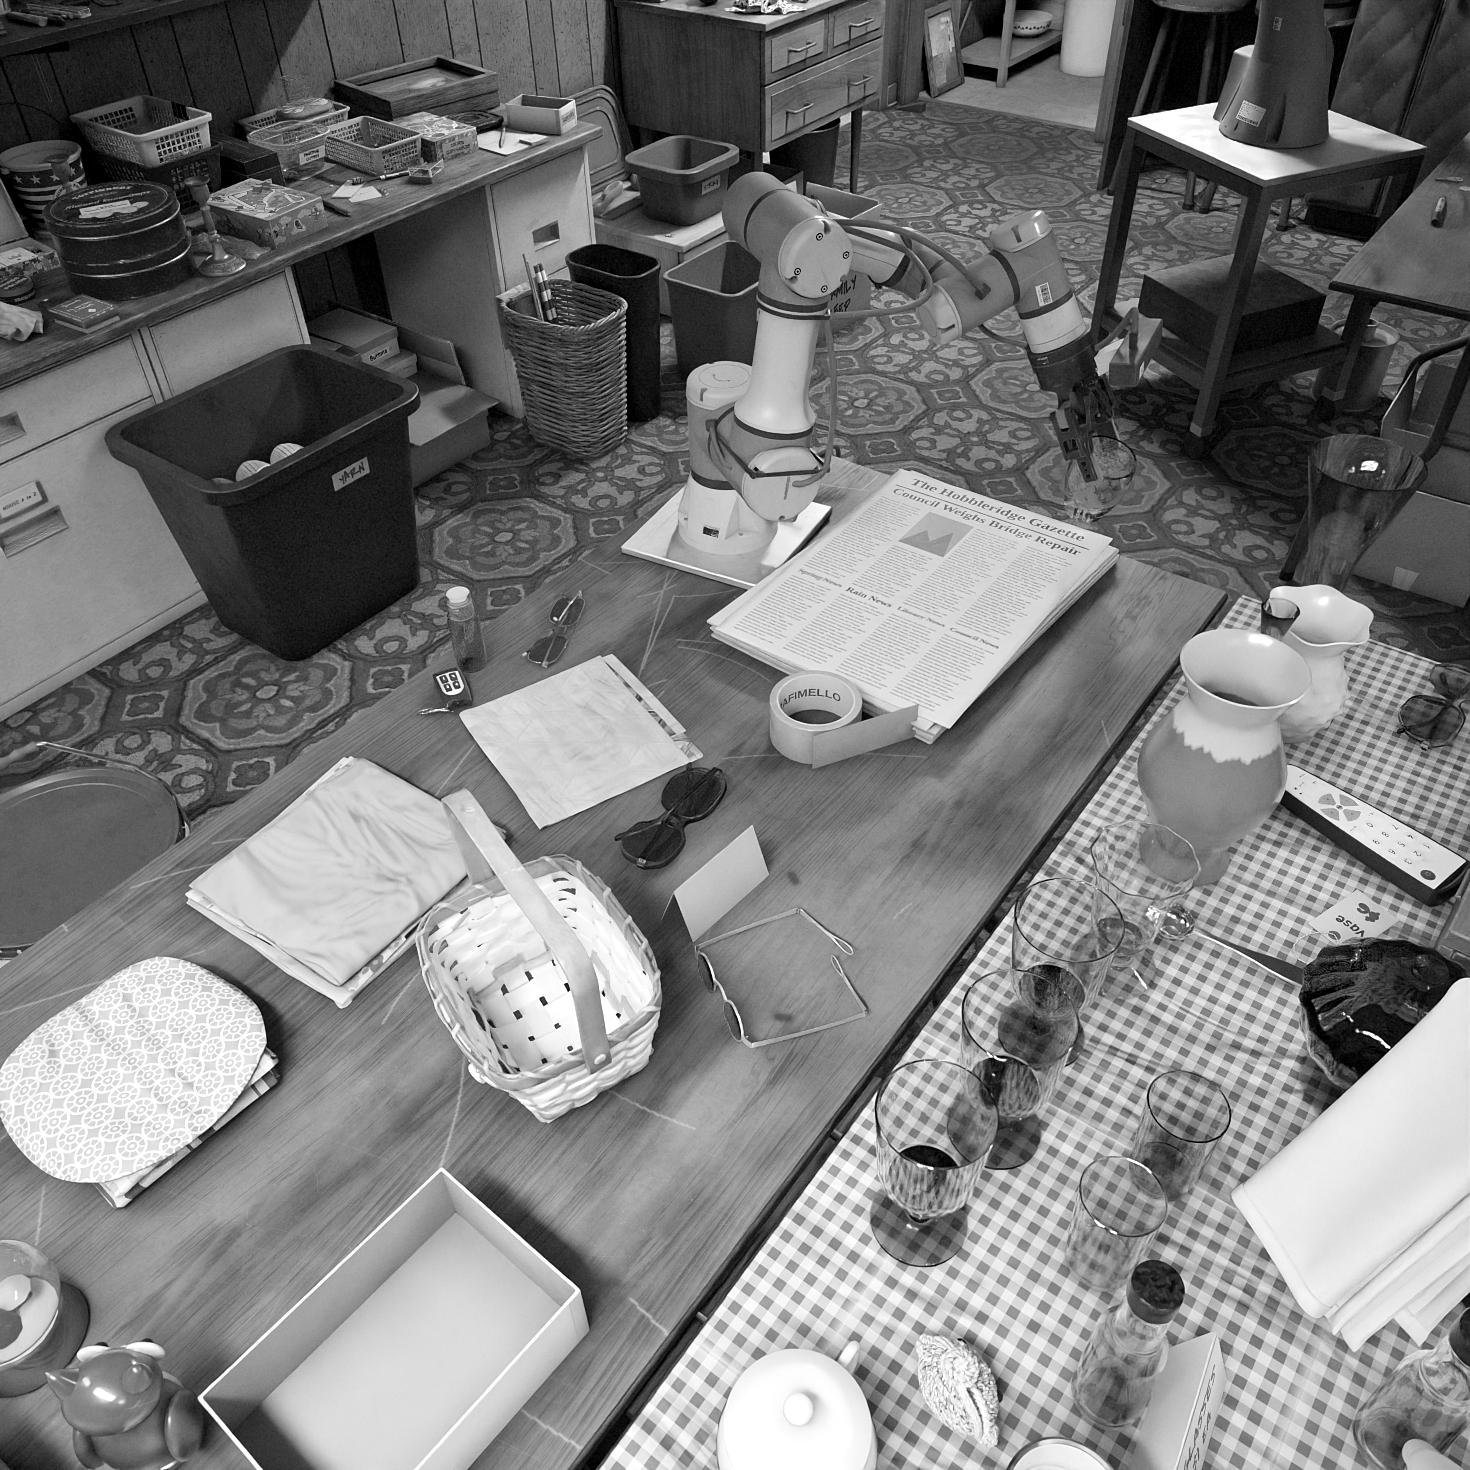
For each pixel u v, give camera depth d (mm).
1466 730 1303
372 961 1098
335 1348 863
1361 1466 799
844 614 1429
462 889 1164
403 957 1113
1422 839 1164
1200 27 4420
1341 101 3902
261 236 2568
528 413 3209
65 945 1130
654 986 942
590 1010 857
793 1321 872
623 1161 964
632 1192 945
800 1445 736
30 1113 966
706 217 3768
